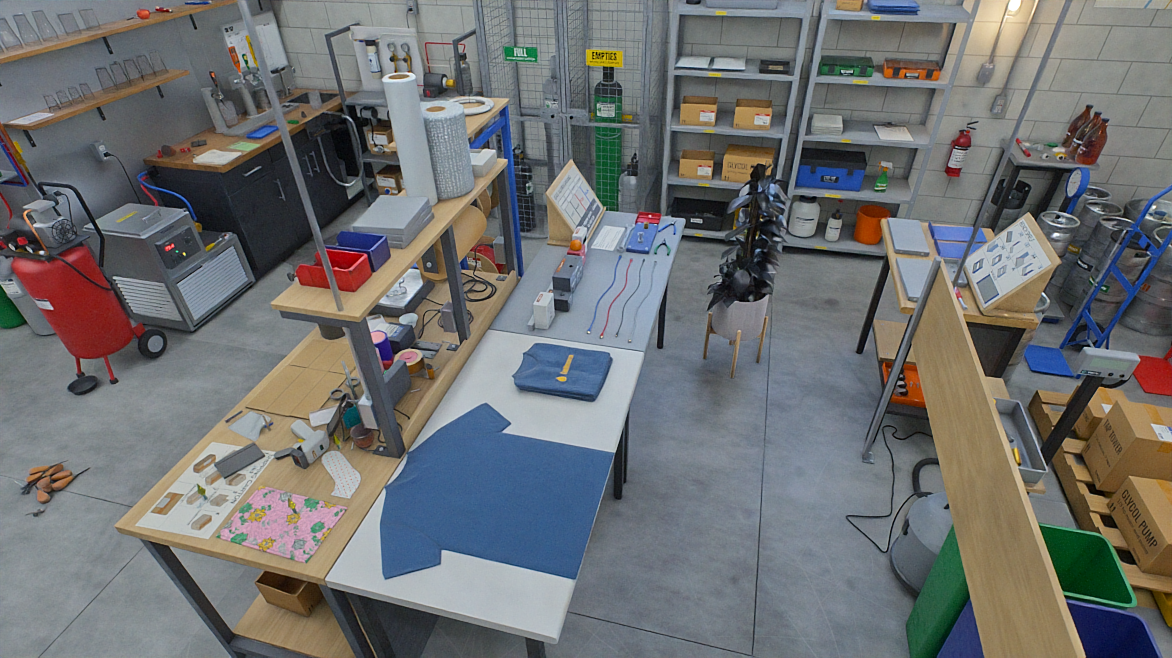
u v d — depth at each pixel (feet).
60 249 11.296
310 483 6.770
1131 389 12.042
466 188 7.845
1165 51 12.975
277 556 6.061
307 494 6.652
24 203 12.536
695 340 13.497
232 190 14.324
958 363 7.208
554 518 6.337
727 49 15.039
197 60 15.258
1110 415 9.610
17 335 14.070
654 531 9.689
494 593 5.716
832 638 8.320
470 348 8.478
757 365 12.800
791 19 14.325
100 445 11.338
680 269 15.832
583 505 6.458
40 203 11.058
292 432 7.383
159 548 6.688
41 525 9.974
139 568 9.331
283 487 6.732
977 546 6.031
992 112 14.292
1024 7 13.124
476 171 8.279
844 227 16.695
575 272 9.576
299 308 5.935
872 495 10.160
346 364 8.332
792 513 9.909
